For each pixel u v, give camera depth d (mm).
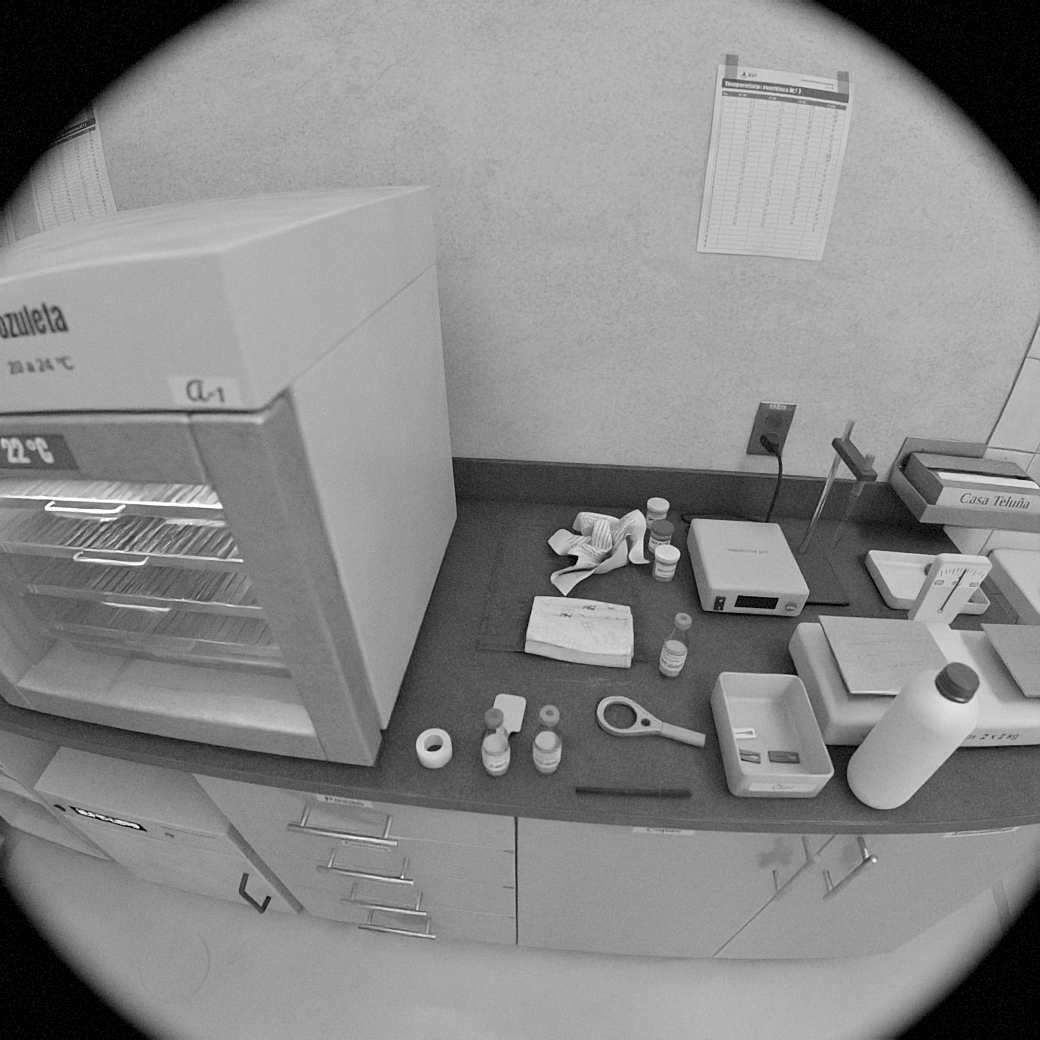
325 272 446
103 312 331
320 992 1154
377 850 866
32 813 1319
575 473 1138
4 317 334
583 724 752
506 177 827
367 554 600
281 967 1192
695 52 690
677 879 831
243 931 1252
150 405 374
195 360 349
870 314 894
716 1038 1077
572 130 776
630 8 661
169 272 312
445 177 834
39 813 1323
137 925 1230
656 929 1010
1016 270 801
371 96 764
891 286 860
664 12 659
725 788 675
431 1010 1137
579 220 858
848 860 752
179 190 864
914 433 1020
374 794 680
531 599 944
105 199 871
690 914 939
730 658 846
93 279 317
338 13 686
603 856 792
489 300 954
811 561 1013
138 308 328
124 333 340
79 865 1334
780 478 991
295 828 748
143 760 711
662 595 961
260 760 701
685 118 749
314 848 897
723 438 1075
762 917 933
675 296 918
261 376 365
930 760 554
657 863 794
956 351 910
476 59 724
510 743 729
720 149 768
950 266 822
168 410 384
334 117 785
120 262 309
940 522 969
